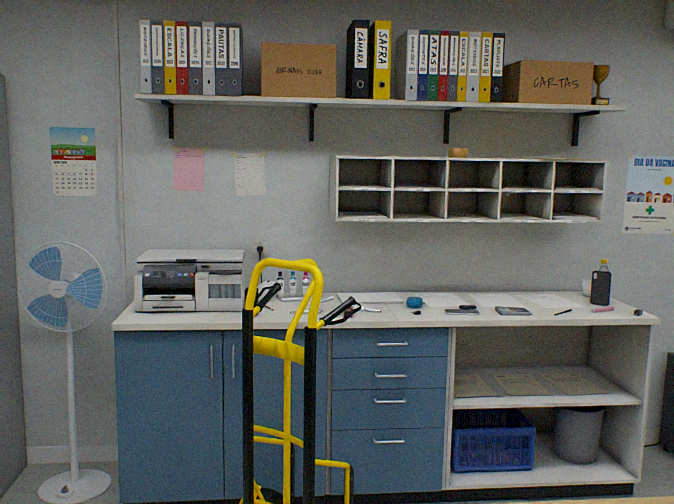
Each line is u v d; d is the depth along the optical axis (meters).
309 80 2.935
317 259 3.329
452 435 3.108
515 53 3.277
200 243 3.256
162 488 2.800
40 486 3.076
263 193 3.250
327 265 3.339
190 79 2.863
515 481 3.008
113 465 3.325
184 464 2.794
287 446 2.317
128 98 3.119
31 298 3.211
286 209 3.275
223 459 2.816
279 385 2.786
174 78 2.856
